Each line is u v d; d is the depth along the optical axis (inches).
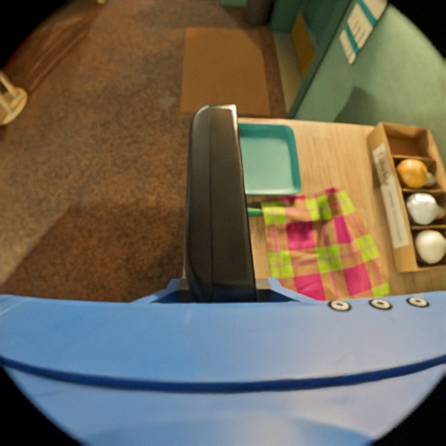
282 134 17.91
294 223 15.83
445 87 17.34
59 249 47.21
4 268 44.90
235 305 3.18
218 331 2.56
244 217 4.74
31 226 48.00
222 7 73.28
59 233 48.14
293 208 16.11
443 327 2.31
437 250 13.77
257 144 17.48
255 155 17.20
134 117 57.60
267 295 4.57
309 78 45.44
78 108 57.35
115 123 56.74
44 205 49.56
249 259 4.29
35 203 49.51
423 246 14.25
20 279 44.67
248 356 2.15
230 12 72.67
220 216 4.71
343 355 2.10
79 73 60.78
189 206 4.83
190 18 70.30
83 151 53.96
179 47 65.82
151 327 2.62
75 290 45.23
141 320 2.76
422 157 18.17
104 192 51.51
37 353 2.01
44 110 56.58
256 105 61.17
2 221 47.66
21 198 49.54
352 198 17.01
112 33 66.27
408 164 15.76
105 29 66.75
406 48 21.23
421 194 15.24
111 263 47.37
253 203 16.29
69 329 2.48
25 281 44.68
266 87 63.29
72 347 2.18
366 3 25.45
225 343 2.35
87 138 55.02
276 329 2.58
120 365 1.99
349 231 16.12
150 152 55.13
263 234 15.71
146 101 59.25
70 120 56.17
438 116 18.82
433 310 2.71
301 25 62.16
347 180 17.40
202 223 4.62
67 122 55.95
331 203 15.80
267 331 2.55
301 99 50.45
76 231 48.59
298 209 16.13
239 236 4.52
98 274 46.53
